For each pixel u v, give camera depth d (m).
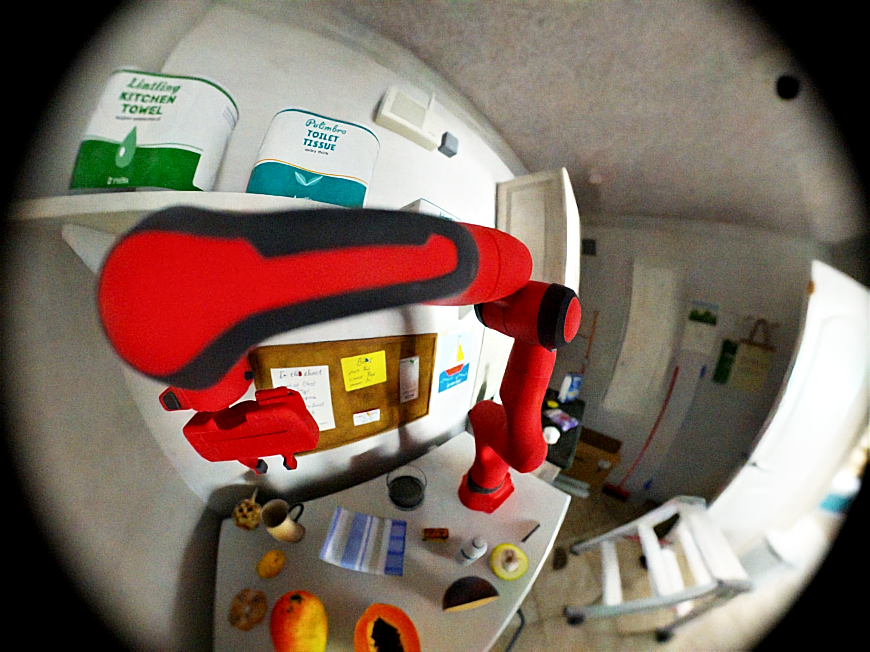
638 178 0.419
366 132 0.183
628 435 0.814
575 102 0.250
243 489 0.210
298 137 0.127
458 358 0.739
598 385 1.108
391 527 0.297
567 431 0.672
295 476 0.337
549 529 0.269
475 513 0.370
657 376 0.634
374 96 0.254
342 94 0.204
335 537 0.225
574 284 0.723
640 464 0.651
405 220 0.086
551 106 0.315
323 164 0.168
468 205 0.604
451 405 0.789
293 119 0.109
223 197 0.076
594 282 1.135
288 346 0.311
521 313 0.248
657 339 0.656
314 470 0.384
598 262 1.084
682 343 0.546
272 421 0.128
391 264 0.087
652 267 0.650
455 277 0.115
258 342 0.055
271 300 0.055
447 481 0.503
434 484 0.487
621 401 0.841
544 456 0.277
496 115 0.450
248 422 0.112
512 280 0.205
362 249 0.076
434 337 0.605
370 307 0.086
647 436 0.675
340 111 0.227
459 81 0.305
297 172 0.150
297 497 0.335
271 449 0.127
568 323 0.201
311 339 0.359
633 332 0.803
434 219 0.099
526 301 0.242
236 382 0.104
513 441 0.308
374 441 0.533
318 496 0.392
